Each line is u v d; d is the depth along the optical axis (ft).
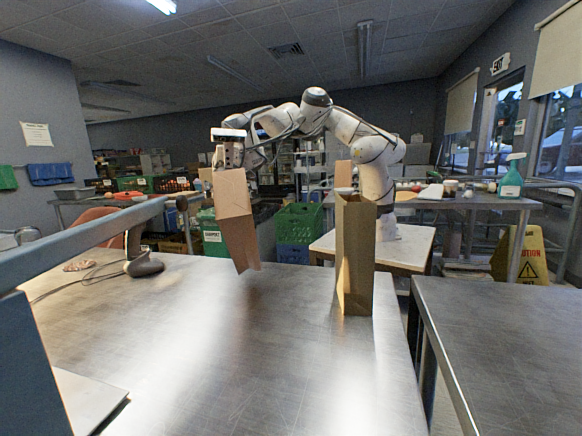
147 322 1.720
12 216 10.639
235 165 2.297
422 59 15.579
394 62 15.808
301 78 17.994
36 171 11.125
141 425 1.045
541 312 1.587
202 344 1.484
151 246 8.243
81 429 1.012
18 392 0.792
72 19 9.191
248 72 16.048
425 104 20.116
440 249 9.672
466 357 1.285
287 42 12.092
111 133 31.058
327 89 21.514
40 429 0.849
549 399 1.053
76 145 12.970
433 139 20.427
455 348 1.346
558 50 7.394
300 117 3.210
